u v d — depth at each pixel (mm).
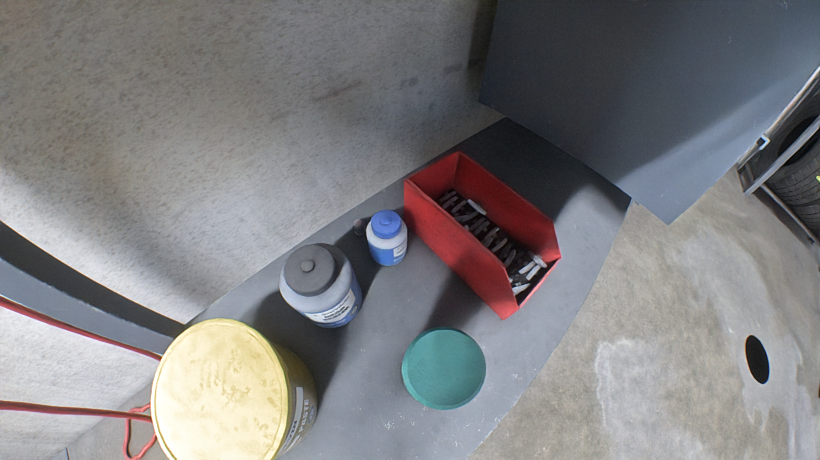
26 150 113
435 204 400
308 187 505
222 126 303
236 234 436
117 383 349
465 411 328
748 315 554
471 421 318
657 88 281
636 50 273
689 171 300
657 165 343
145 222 283
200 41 213
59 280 148
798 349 420
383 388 346
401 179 604
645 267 696
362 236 507
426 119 635
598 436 421
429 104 603
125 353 343
